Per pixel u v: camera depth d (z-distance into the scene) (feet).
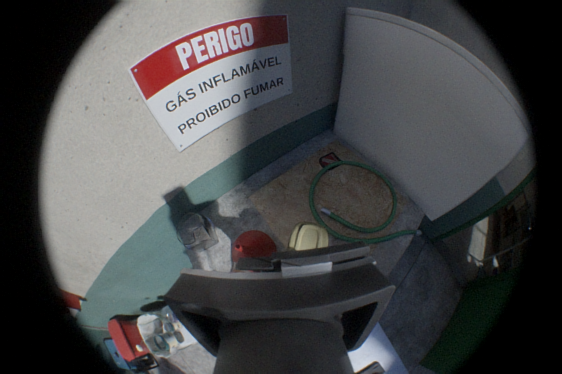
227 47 0.558
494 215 2.641
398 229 1.152
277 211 1.339
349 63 0.993
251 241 1.060
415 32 0.345
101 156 0.391
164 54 0.364
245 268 0.211
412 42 0.426
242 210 1.368
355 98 1.224
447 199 0.852
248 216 1.335
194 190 1.170
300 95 1.205
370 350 0.643
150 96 0.468
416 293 2.546
